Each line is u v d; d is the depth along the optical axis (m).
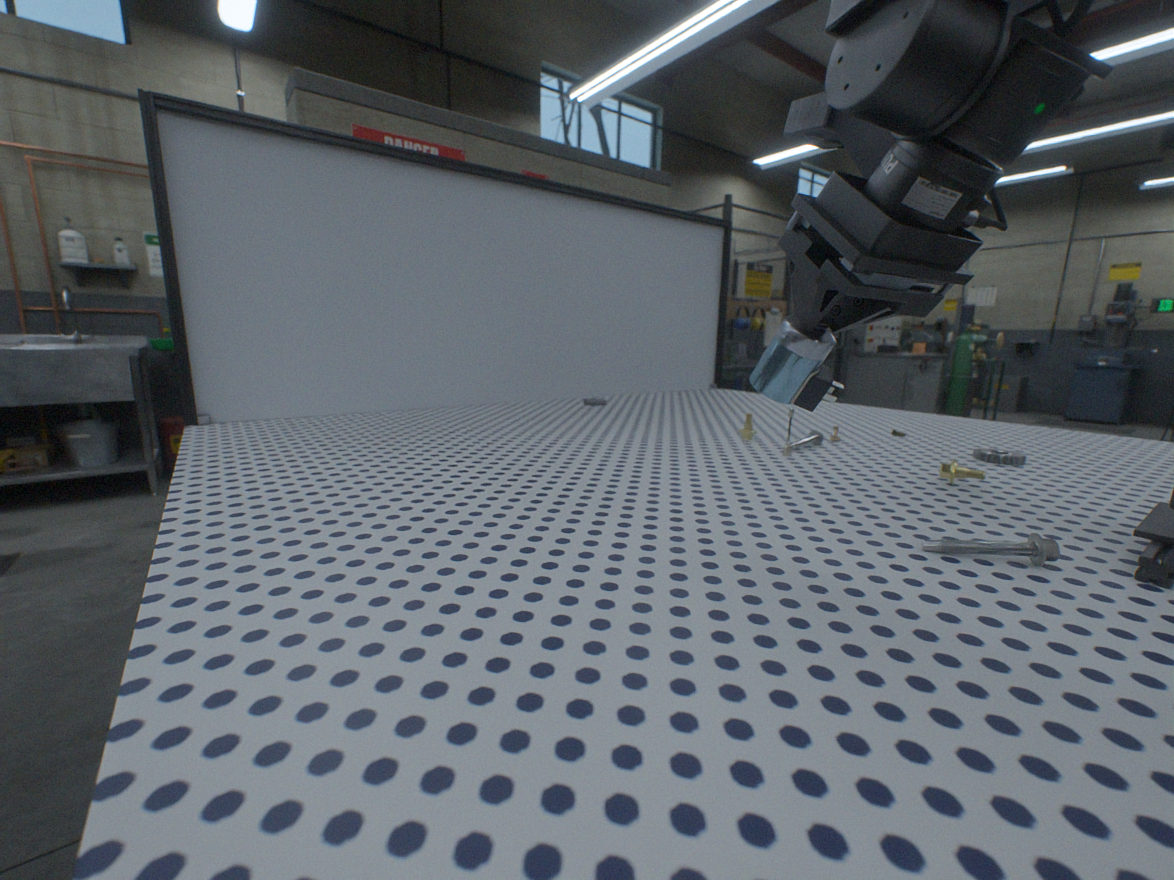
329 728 0.236
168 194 0.896
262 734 0.232
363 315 1.115
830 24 0.252
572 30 4.930
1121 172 6.690
